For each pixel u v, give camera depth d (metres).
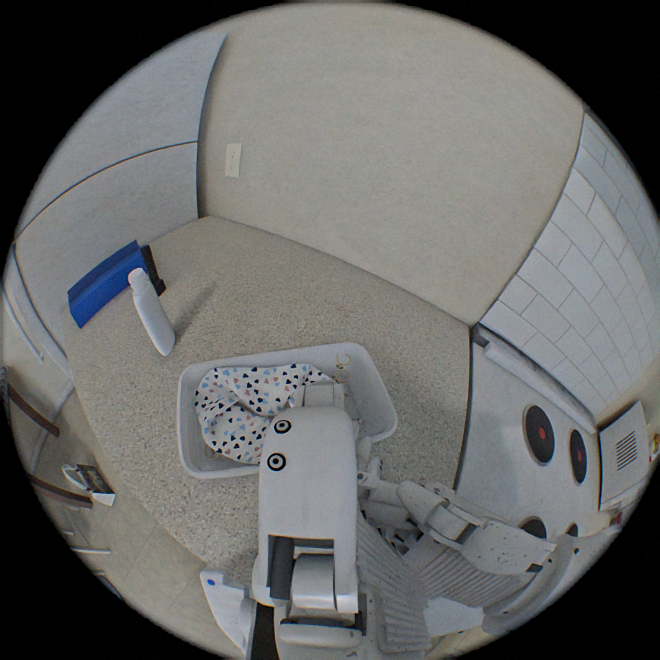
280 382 0.246
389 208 0.389
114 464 0.126
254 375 0.240
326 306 0.392
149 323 0.199
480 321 0.441
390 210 0.391
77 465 0.310
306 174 0.402
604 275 0.183
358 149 0.322
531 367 0.398
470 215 0.320
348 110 0.260
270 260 0.455
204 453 0.183
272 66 0.177
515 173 0.213
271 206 0.497
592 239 0.170
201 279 0.369
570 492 0.187
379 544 0.054
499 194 0.261
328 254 0.525
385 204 0.387
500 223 0.297
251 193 0.488
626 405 0.213
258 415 0.240
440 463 0.242
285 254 0.484
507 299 0.375
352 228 0.456
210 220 0.559
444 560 0.057
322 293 0.415
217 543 0.124
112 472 0.526
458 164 0.264
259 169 0.427
